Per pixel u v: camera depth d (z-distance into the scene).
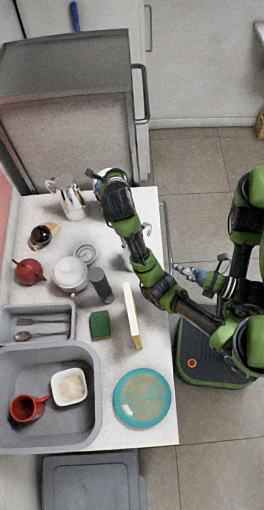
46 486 1.158
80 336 1.077
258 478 1.729
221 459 1.763
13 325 1.082
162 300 0.962
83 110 0.950
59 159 1.141
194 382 1.662
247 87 2.273
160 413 0.977
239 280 0.805
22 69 0.927
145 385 1.013
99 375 0.888
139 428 0.981
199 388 1.896
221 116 2.533
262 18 1.757
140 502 1.152
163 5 1.666
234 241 0.980
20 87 0.894
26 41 0.977
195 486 1.713
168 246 1.262
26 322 1.084
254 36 1.882
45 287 1.135
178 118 2.527
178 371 1.734
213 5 1.676
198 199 2.357
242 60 2.055
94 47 0.967
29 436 0.957
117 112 0.971
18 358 0.969
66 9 1.207
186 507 1.674
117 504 1.140
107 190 0.784
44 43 0.981
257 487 1.712
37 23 1.248
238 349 0.700
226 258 0.824
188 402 1.867
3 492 0.953
